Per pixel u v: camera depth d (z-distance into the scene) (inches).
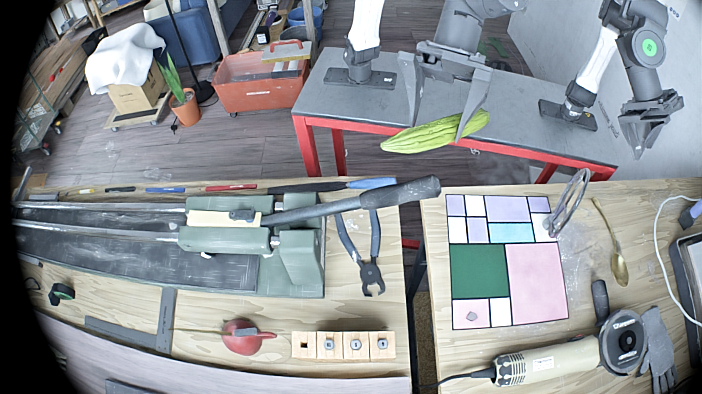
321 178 32.67
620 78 52.57
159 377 19.38
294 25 89.56
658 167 43.97
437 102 34.22
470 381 19.15
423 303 50.29
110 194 30.81
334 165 71.06
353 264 27.84
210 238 22.03
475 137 31.83
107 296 23.92
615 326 17.50
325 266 27.66
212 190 31.39
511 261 24.05
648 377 17.22
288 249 22.07
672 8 32.66
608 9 20.54
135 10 133.20
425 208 26.80
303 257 22.53
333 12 109.75
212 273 24.96
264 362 22.67
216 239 22.02
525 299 22.28
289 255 22.31
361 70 33.61
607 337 17.13
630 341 16.37
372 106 33.65
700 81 30.75
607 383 17.76
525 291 22.63
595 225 25.87
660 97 13.90
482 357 20.11
